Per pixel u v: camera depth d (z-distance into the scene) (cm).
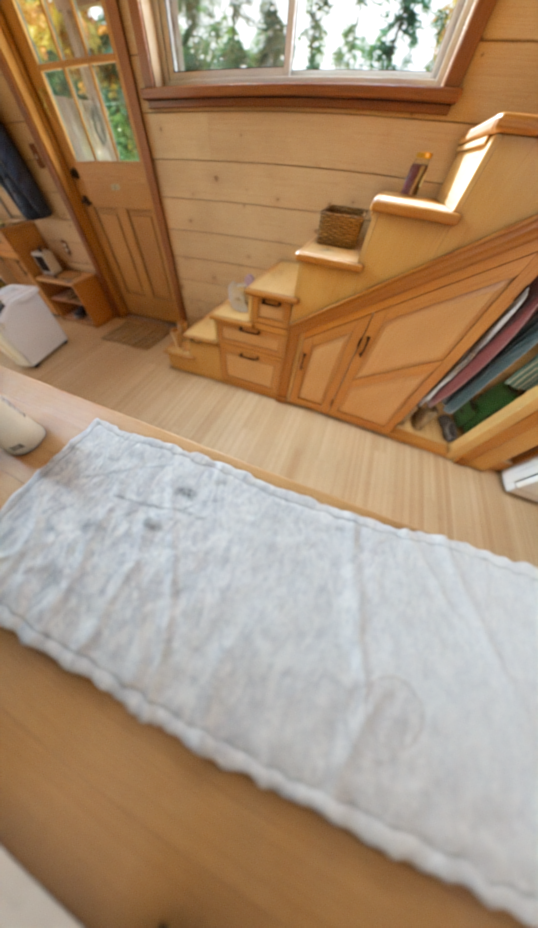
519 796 17.3
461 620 25.0
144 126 105.2
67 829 15.8
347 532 30.7
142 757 18.5
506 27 57.0
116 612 24.4
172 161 114.0
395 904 14.5
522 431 106.3
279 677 22.1
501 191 55.2
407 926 13.9
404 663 22.9
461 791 17.5
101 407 43.0
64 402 43.5
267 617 25.1
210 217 130.6
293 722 20.1
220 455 37.9
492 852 15.4
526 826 16.3
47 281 190.0
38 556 27.3
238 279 157.1
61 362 187.3
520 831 16.2
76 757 18.2
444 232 66.3
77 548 28.1
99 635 23.0
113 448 36.8
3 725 18.9
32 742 18.5
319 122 85.9
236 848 15.8
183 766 18.4
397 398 125.7
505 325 83.0
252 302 114.3
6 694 20.2
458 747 19.0
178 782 17.8
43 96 114.0
